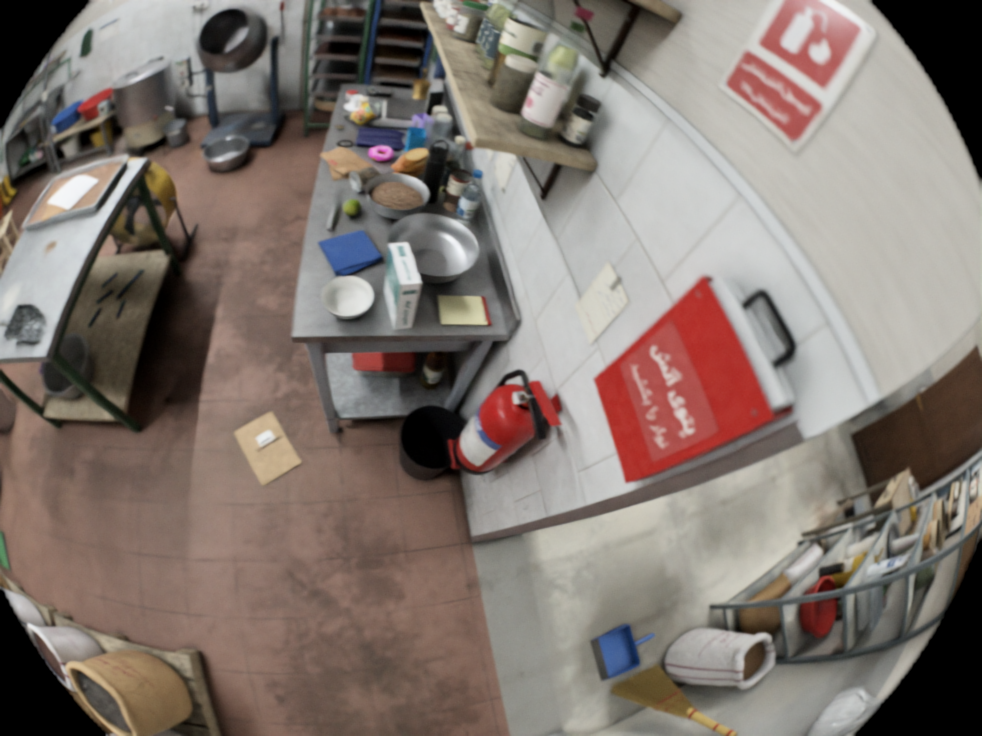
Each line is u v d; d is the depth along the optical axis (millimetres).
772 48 264
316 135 2781
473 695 1191
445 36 952
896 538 1156
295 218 2221
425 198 1221
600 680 1324
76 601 755
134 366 1291
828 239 277
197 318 1685
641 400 514
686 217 475
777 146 313
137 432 1302
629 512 1828
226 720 810
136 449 1268
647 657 1423
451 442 1122
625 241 611
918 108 105
